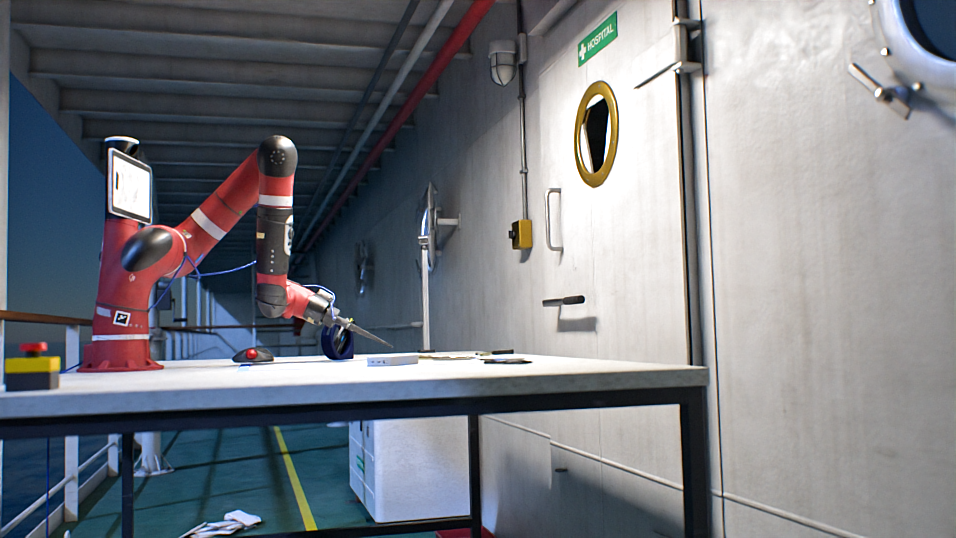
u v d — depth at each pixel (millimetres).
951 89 1287
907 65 1359
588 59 2526
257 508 4423
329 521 4075
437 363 2084
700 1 1997
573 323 2660
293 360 2614
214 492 4907
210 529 3897
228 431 8029
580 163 2572
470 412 1457
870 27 1459
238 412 1355
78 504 4618
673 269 2038
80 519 4261
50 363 1357
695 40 2013
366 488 3969
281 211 2177
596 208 2481
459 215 4223
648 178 2161
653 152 2134
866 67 1469
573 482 2668
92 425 1296
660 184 2099
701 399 1577
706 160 1970
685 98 2035
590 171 2522
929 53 1328
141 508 4499
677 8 2048
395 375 1560
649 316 2161
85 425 1294
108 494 4928
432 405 1440
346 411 1401
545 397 1495
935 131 1323
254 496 4755
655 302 2129
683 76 2038
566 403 1505
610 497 2398
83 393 1287
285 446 6840
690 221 2014
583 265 2578
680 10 2049
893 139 1409
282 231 2190
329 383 1387
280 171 2157
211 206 2294
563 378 1496
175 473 5628
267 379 1532
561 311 2760
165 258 2120
